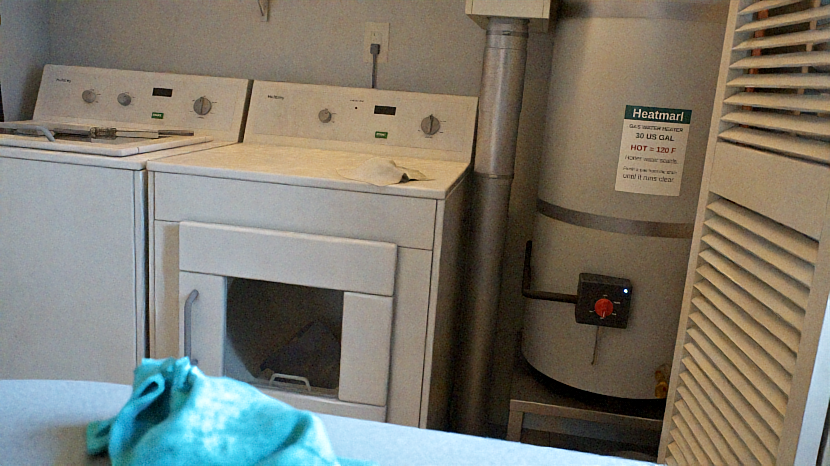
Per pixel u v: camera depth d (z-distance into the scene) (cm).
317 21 229.2
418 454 51.8
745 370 109.3
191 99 218.8
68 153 165.9
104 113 222.0
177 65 240.3
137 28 240.1
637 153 166.8
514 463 51.5
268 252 158.1
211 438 43.5
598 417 179.7
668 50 161.0
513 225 231.6
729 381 117.8
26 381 58.6
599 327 173.0
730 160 121.2
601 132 170.0
